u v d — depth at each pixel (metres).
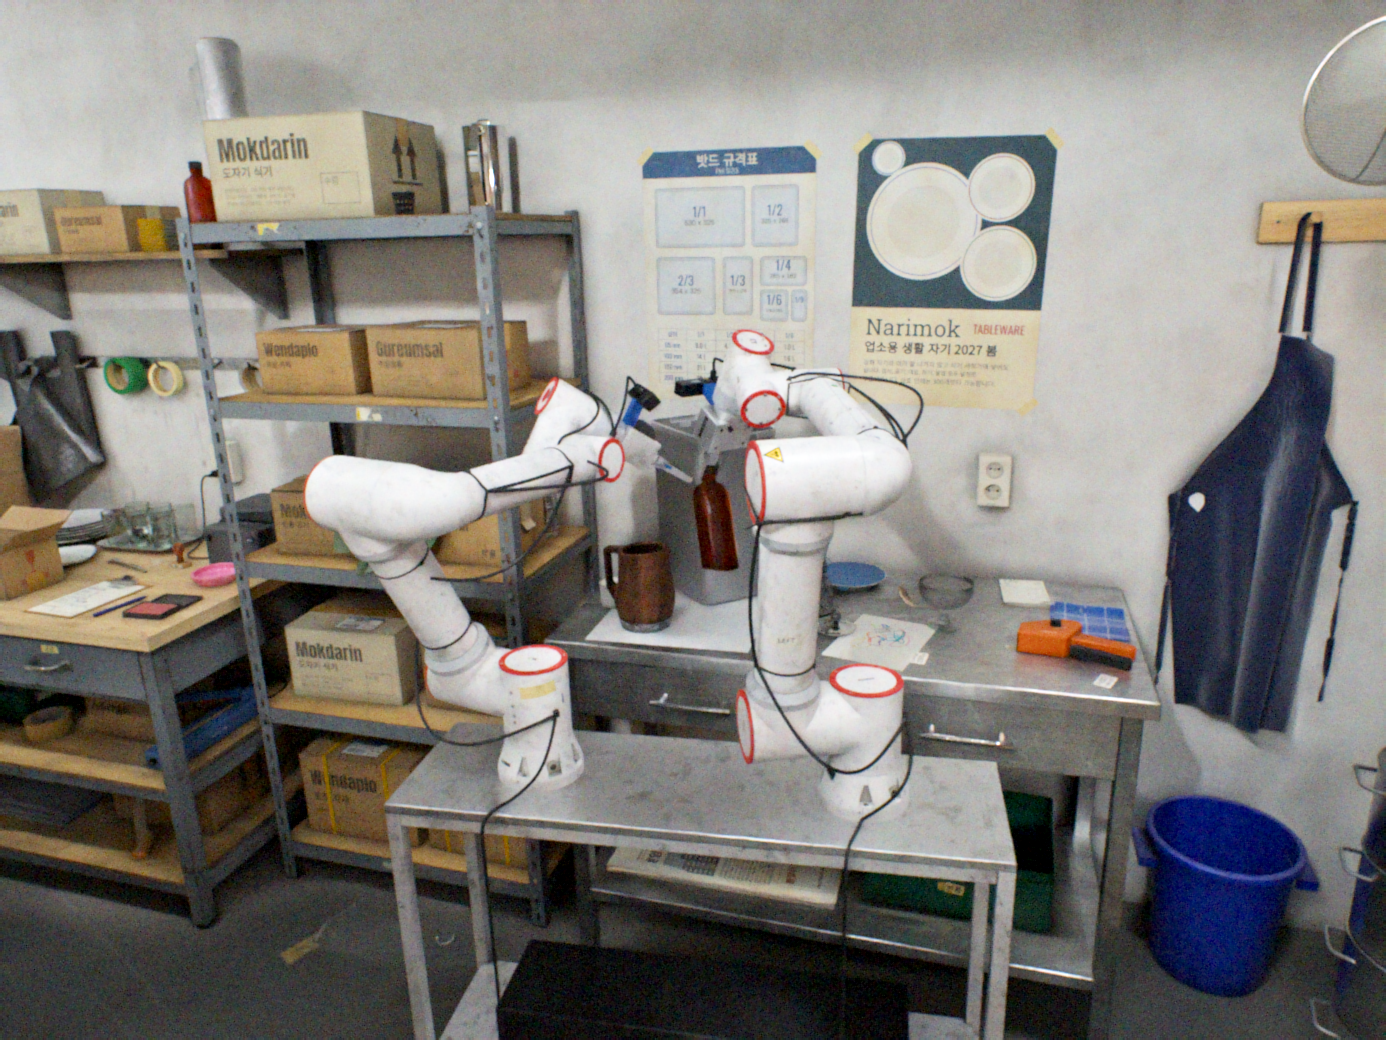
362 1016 2.131
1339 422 2.002
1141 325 2.059
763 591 1.367
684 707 1.922
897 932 2.033
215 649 2.401
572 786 1.620
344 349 2.230
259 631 2.546
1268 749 2.227
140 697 2.252
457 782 1.642
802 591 1.343
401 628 2.428
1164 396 2.085
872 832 1.475
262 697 2.453
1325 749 2.190
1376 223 1.873
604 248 2.357
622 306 2.384
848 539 2.381
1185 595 2.185
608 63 2.232
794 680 1.414
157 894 2.554
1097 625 1.984
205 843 2.551
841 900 2.135
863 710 1.464
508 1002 1.742
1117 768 1.759
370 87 2.417
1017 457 2.209
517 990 1.769
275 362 2.288
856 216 2.165
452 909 2.466
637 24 2.189
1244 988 2.112
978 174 2.069
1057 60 1.969
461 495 1.371
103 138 2.688
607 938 2.349
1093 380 2.117
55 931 2.424
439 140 2.403
